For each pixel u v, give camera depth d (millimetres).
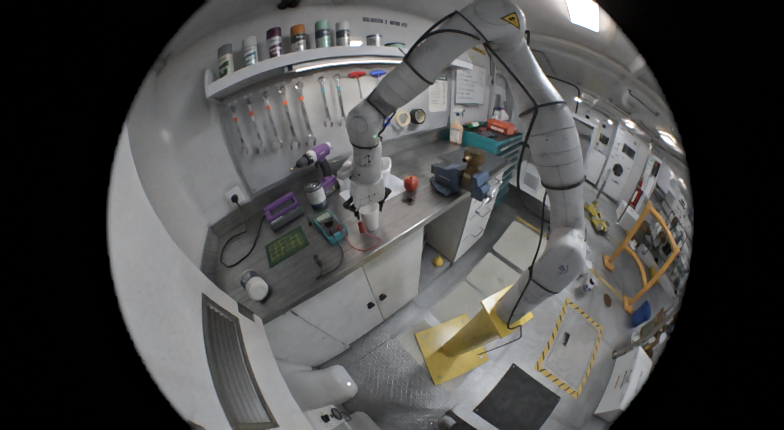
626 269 1024
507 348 937
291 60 376
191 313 105
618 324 624
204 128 367
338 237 598
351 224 669
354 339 1004
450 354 889
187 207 403
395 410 701
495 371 829
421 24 672
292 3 237
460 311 1218
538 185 1841
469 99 1344
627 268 1025
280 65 363
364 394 786
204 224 527
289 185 813
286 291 457
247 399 99
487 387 752
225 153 506
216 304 181
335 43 538
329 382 764
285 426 105
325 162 758
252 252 568
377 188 503
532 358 822
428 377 874
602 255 1325
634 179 1430
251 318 278
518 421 463
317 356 819
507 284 1336
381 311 1007
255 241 608
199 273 171
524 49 149
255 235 641
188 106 242
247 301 412
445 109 1225
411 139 1193
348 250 577
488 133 1251
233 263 521
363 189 477
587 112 2132
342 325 794
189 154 357
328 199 803
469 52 1016
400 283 952
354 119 294
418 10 567
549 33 373
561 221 254
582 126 1225
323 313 637
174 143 263
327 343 802
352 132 323
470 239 1434
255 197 714
